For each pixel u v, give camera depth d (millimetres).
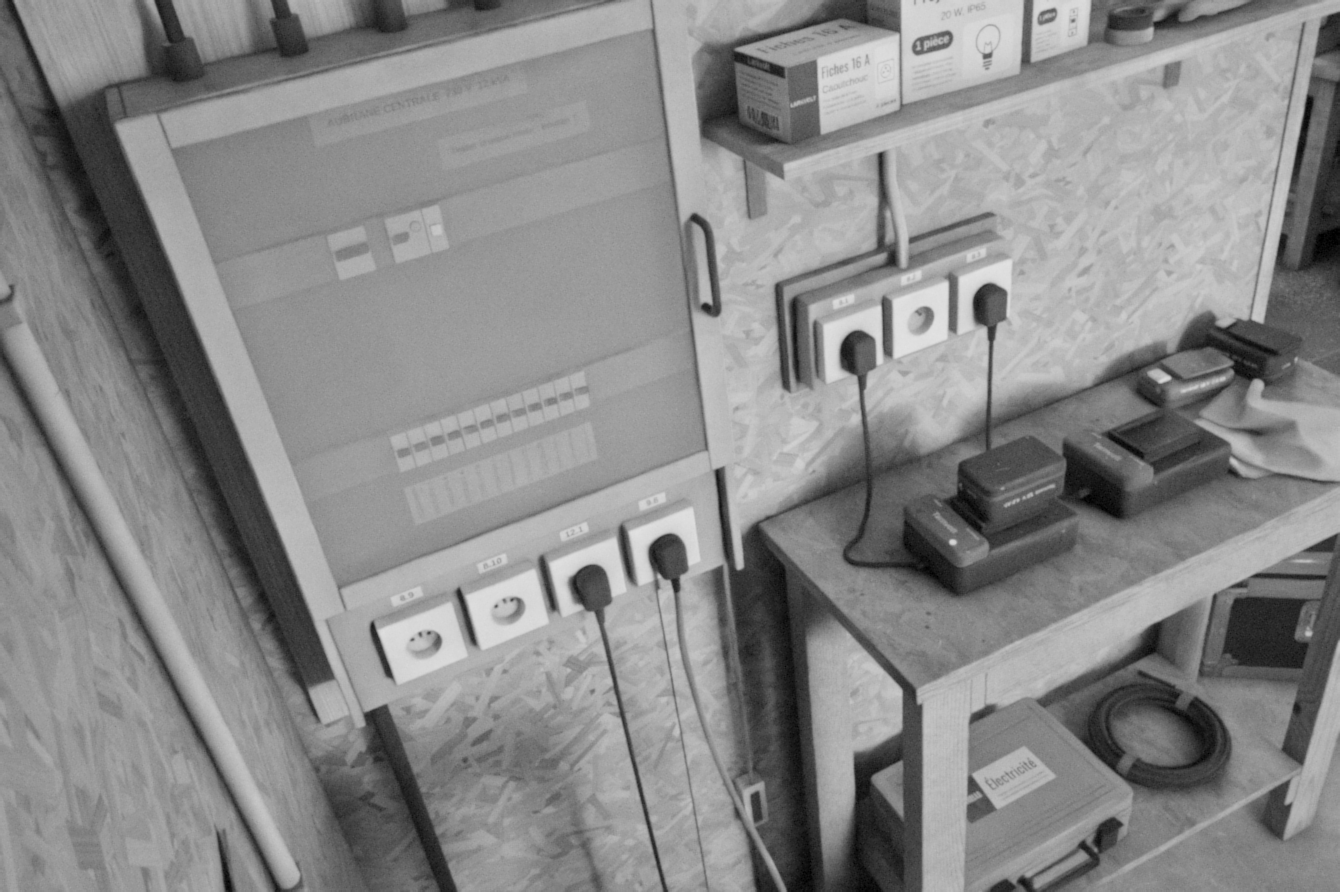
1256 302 1828
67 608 500
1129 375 1761
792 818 1947
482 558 1222
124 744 511
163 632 647
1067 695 2144
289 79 923
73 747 431
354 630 1236
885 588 1431
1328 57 3379
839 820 1879
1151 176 1599
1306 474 1496
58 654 458
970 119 1190
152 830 504
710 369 1235
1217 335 1728
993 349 1489
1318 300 3508
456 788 1572
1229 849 2008
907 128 1161
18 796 353
